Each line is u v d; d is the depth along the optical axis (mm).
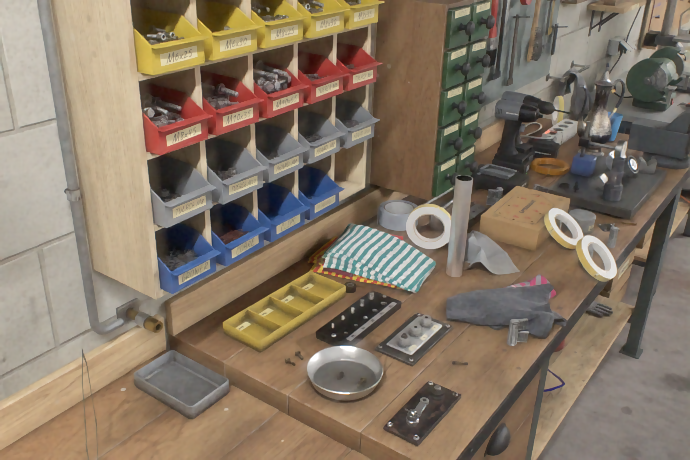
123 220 1145
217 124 1139
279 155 1357
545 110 2281
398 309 1562
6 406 1167
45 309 1200
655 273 2770
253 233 1278
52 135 1119
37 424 1229
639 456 2422
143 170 1070
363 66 1423
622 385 2768
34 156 1104
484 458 1450
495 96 2450
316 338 1460
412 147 1836
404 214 1911
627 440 2491
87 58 1051
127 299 1348
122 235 1162
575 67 3179
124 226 1149
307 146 1363
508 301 1551
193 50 1047
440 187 1866
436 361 1397
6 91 1038
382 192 2004
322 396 1294
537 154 2460
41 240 1156
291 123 1345
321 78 1328
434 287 1655
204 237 1232
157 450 1191
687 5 4657
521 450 1704
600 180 2099
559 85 3004
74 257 1220
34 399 1209
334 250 1694
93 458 1171
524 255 1809
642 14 3876
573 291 1652
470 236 1786
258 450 1196
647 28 3956
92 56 1042
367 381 1318
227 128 1160
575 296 1632
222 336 1459
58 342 1242
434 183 1850
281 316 1525
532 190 2045
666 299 3360
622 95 2450
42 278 1178
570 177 2198
